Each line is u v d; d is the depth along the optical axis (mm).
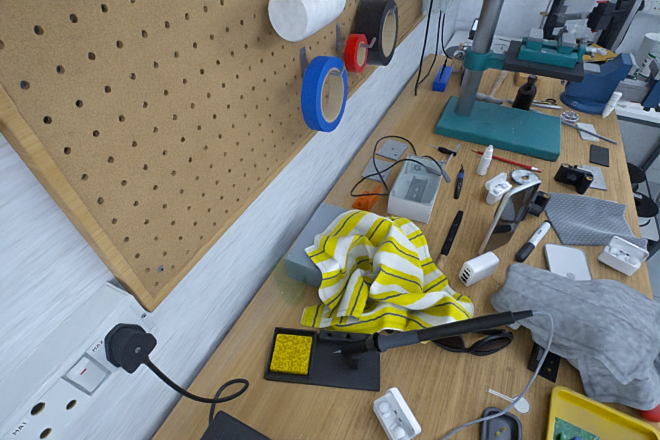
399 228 628
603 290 514
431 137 958
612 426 455
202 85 352
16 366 277
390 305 538
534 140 890
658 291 1568
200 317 505
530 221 729
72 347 288
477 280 615
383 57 656
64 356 283
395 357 532
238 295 590
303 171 675
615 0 1430
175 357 479
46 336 295
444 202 774
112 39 256
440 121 960
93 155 271
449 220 735
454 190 802
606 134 961
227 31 362
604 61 1430
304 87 491
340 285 604
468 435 457
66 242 287
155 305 383
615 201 769
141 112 298
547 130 923
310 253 604
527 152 885
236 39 376
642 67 1409
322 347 539
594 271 637
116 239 315
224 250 509
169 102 322
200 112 361
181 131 346
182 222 388
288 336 541
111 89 268
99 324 303
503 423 463
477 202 773
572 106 1060
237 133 429
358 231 643
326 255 600
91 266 316
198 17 321
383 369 520
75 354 285
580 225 705
